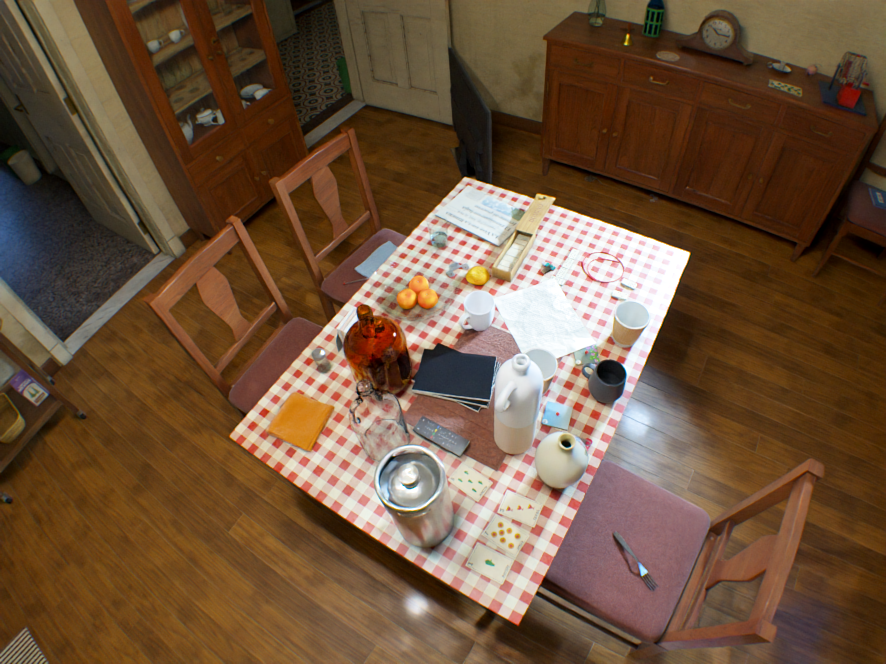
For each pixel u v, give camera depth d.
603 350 1.426
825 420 2.011
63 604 1.697
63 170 2.855
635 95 2.437
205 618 1.689
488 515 1.162
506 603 1.036
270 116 2.728
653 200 2.969
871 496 1.774
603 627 1.493
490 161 2.794
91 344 2.558
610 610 1.258
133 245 3.058
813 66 2.092
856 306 2.383
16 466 2.099
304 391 1.405
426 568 1.094
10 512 1.947
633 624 1.229
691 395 2.152
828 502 1.788
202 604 1.722
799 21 2.073
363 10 3.223
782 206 2.405
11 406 2.081
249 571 1.802
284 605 1.721
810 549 1.686
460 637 1.632
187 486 2.029
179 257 2.940
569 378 1.377
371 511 1.184
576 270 1.622
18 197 3.656
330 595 1.741
